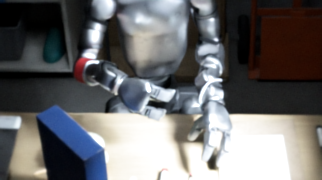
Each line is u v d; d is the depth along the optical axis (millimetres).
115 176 2414
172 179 2399
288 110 3732
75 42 3873
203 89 2436
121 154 2473
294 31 3707
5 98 3845
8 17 4022
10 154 2399
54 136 2141
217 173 2409
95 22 2470
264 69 3818
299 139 2492
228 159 2440
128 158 2461
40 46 3957
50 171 2283
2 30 3750
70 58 3799
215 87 2445
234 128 2527
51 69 3846
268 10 3701
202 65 2523
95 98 3826
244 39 3840
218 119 2379
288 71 3818
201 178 2398
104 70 2316
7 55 3862
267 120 2546
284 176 2387
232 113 3730
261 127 2526
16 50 3839
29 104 3812
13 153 2490
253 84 3858
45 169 2431
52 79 3926
